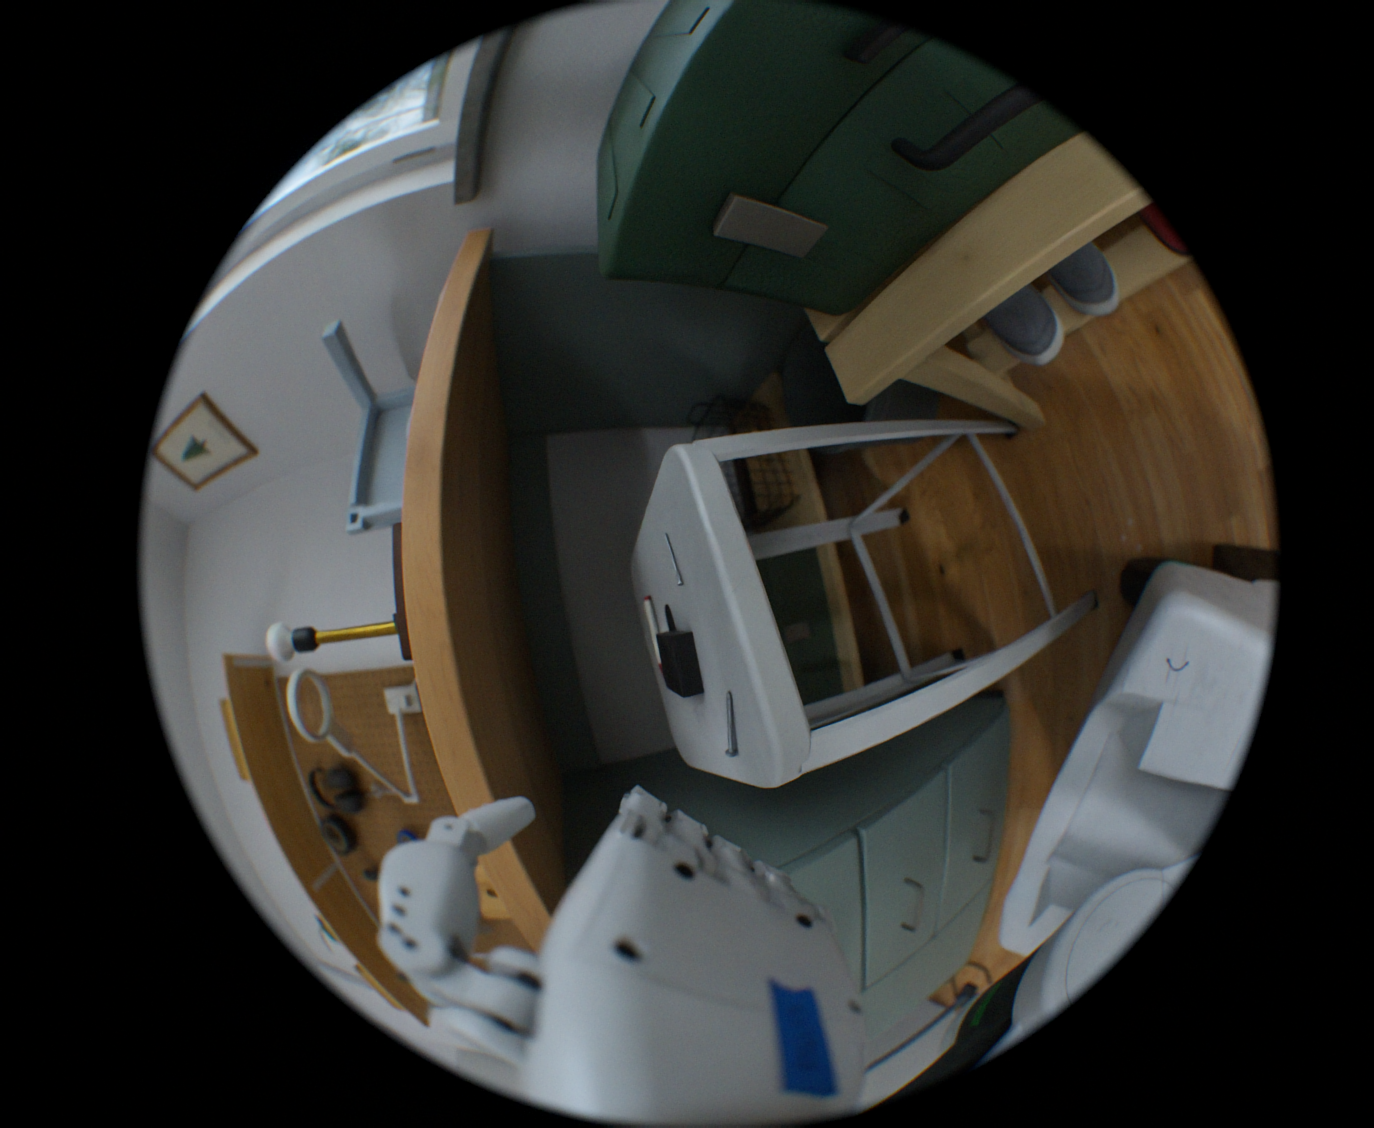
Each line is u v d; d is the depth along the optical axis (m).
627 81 0.110
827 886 0.308
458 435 0.307
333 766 0.476
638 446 1.013
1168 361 0.145
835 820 0.380
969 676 0.262
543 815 0.367
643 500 0.986
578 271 0.430
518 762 0.344
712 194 0.138
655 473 1.014
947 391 0.330
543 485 0.844
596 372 0.704
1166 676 0.110
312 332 0.284
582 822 0.484
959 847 0.396
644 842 0.076
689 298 0.552
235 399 0.214
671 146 0.099
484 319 0.392
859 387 0.286
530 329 0.520
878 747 0.560
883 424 0.366
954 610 0.709
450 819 0.073
